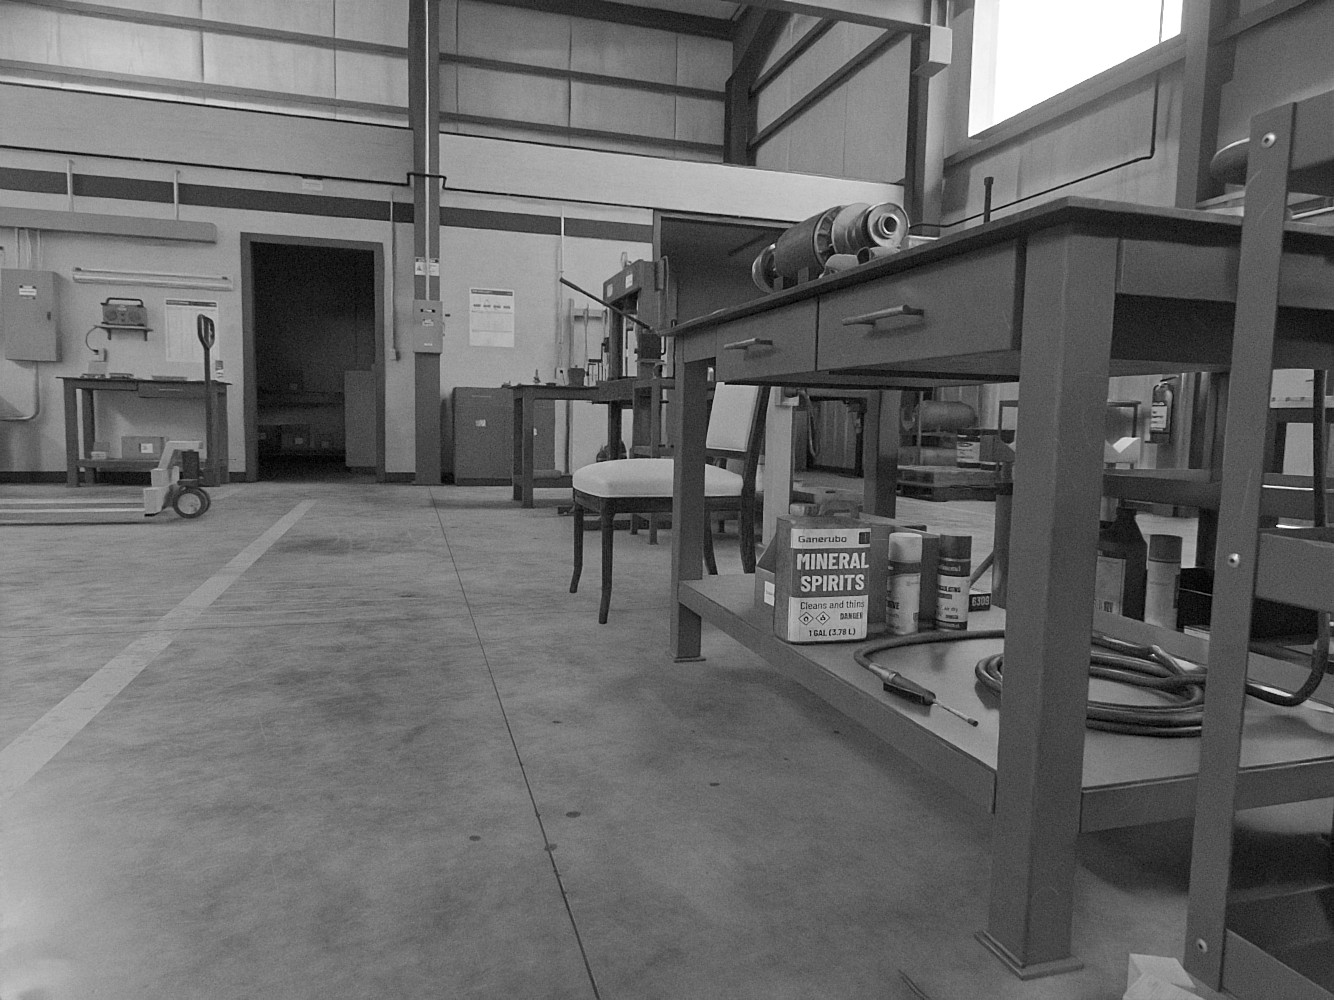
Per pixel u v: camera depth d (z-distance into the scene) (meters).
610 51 14.317
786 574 1.640
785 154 13.564
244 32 12.624
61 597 2.920
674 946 1.048
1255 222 0.700
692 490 2.261
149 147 7.428
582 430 8.752
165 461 5.092
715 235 10.605
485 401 7.902
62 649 2.288
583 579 3.446
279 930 1.064
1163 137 6.827
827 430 12.001
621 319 5.708
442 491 7.385
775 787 1.512
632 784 1.513
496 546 4.284
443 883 1.179
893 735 1.272
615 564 3.822
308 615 2.733
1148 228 0.958
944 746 1.151
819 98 12.507
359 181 7.896
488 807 1.412
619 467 2.776
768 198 9.094
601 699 1.970
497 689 2.027
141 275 7.471
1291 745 1.161
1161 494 1.857
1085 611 0.983
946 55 8.747
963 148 9.288
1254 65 6.098
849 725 1.833
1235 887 1.211
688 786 1.509
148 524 4.843
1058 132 7.921
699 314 12.740
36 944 1.026
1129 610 2.065
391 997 0.946
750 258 12.037
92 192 7.328
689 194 8.843
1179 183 6.393
